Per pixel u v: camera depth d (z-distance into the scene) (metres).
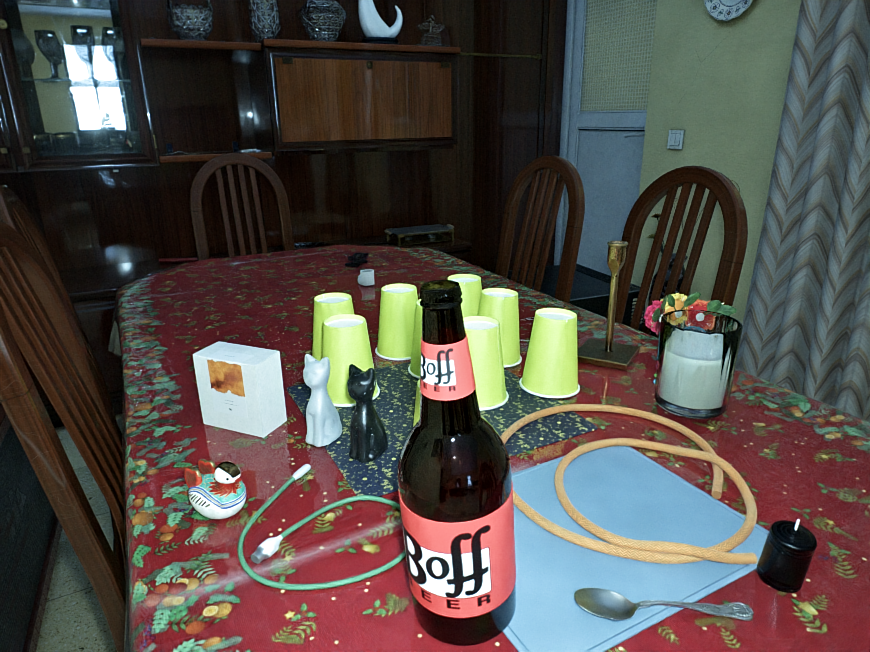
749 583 0.524
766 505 0.627
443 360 0.401
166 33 2.511
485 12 3.158
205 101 2.651
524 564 0.546
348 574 0.540
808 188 2.149
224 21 2.599
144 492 0.662
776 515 0.611
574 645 0.462
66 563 1.650
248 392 0.756
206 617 0.495
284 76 2.464
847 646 0.461
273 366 0.772
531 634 0.473
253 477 0.688
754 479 0.672
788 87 2.164
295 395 0.884
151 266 2.612
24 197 2.438
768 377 2.503
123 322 1.203
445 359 0.400
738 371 0.937
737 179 2.500
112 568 0.775
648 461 0.705
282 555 0.565
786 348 2.331
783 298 2.386
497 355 0.828
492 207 3.520
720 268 1.237
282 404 0.799
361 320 0.873
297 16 2.732
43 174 2.447
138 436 0.779
